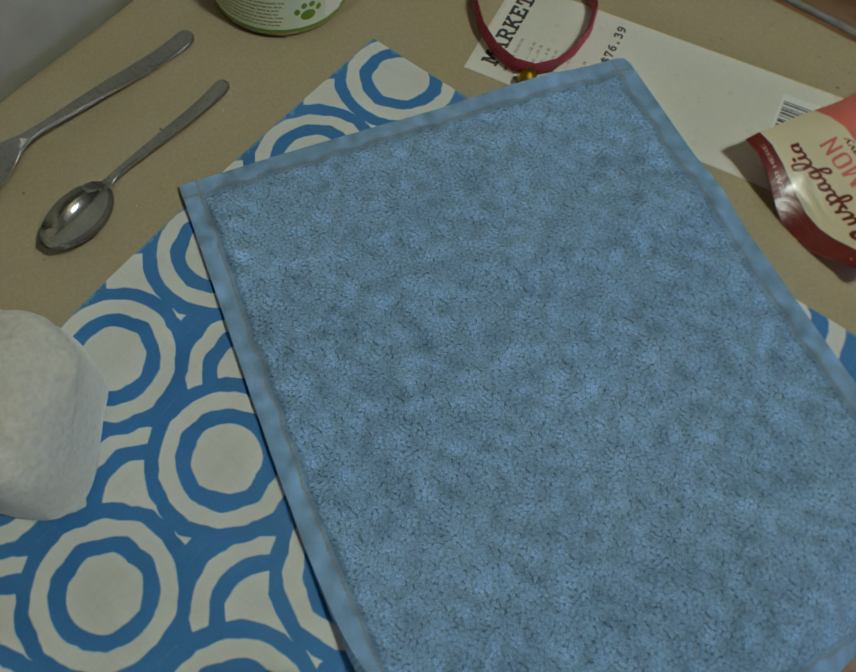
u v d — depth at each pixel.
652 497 0.366
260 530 0.364
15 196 0.445
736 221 0.430
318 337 0.401
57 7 0.484
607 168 0.445
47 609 0.350
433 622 0.343
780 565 0.351
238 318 0.406
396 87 0.475
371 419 0.382
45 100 0.474
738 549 0.355
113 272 0.424
